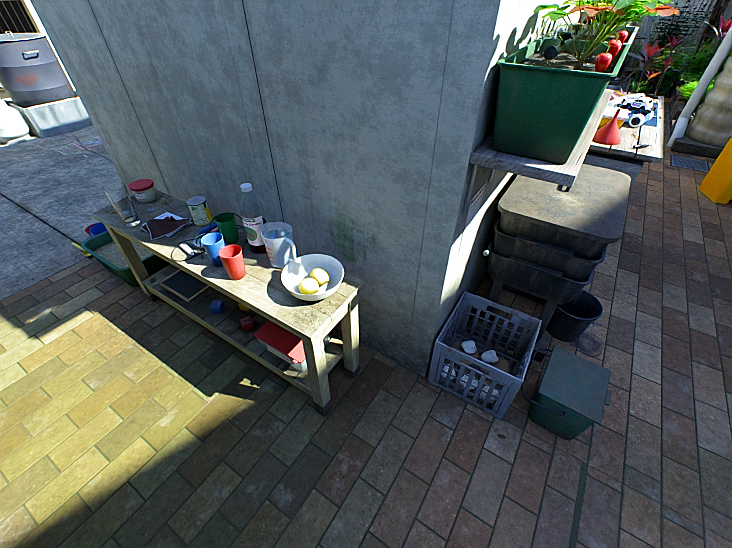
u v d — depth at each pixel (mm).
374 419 1433
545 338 1662
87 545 1125
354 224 1278
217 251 1255
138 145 1851
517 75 765
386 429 1405
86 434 1388
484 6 712
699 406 1482
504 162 861
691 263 2198
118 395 1515
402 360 1606
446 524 1165
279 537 1140
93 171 3177
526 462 1311
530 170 838
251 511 1191
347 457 1322
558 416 1307
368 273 1391
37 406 1478
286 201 1423
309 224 1424
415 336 1451
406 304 1368
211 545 1123
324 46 953
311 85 1046
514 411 1461
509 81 781
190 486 1250
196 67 1276
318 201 1316
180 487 1247
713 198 2774
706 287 2033
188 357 1662
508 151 879
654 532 1151
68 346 1711
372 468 1293
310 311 1134
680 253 2275
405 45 837
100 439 1377
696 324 1822
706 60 4680
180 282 1813
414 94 890
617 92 2234
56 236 2408
